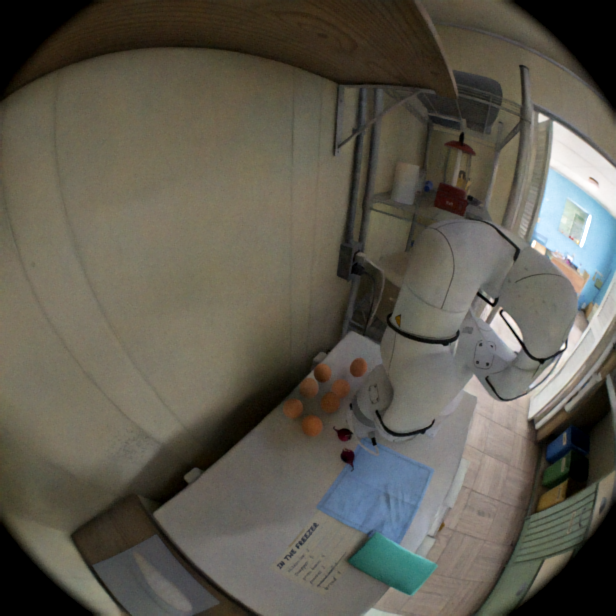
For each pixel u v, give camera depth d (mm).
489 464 983
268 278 450
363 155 525
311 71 262
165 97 154
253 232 368
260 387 608
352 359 624
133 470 318
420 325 209
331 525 299
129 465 307
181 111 180
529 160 644
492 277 185
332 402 469
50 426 158
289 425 473
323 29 117
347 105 384
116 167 160
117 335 240
